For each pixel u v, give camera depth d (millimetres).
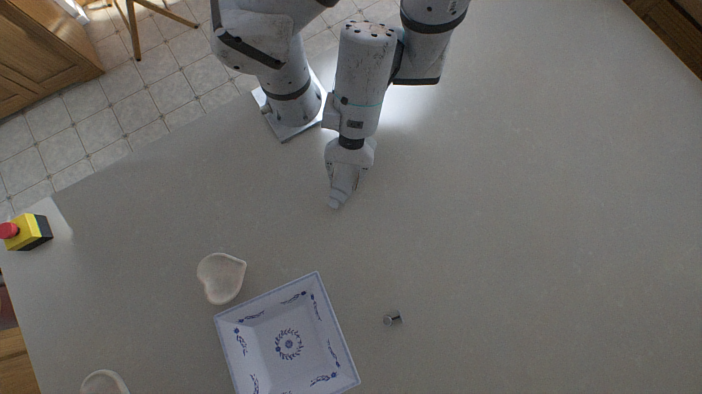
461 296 744
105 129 1751
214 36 430
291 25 424
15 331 1058
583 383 698
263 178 817
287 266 764
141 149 839
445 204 796
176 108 1777
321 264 764
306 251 772
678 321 726
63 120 1766
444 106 860
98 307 746
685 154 821
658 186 802
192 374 710
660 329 722
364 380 704
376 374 706
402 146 834
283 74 631
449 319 732
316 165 824
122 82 1819
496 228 781
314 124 840
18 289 757
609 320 728
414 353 716
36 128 1756
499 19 924
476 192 803
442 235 778
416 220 787
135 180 819
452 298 743
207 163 828
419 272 758
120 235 786
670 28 937
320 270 761
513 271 756
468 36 912
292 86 682
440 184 808
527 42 905
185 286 755
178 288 754
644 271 753
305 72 686
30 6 1449
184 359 717
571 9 930
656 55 891
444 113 855
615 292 742
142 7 1941
